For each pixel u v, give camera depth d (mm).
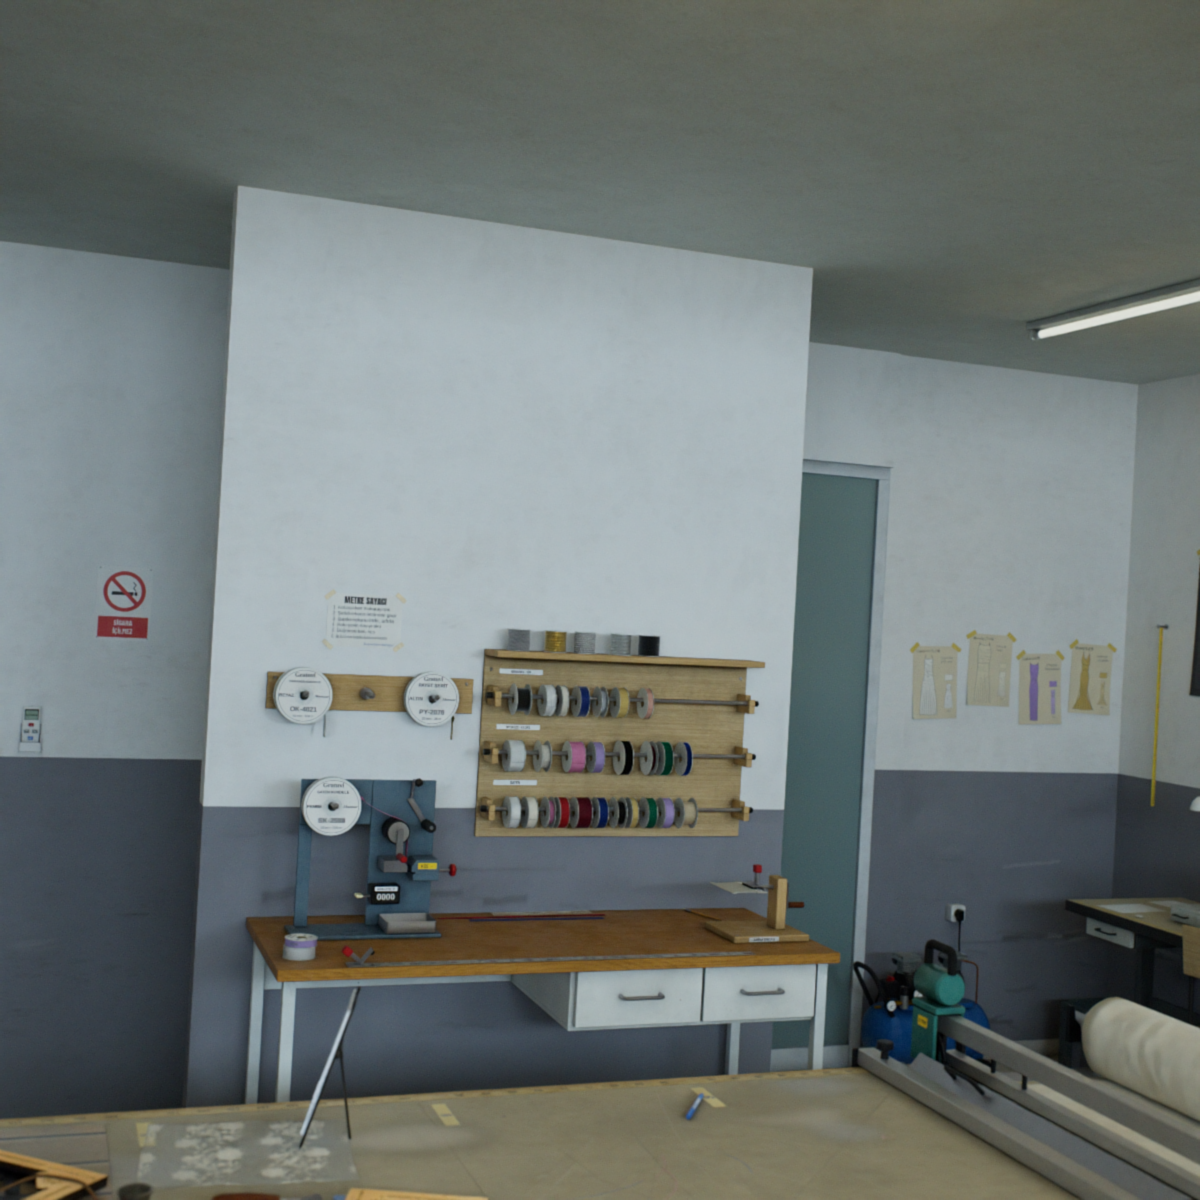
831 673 6044
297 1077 4163
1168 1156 2613
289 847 4149
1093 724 6455
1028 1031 6359
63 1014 5012
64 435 4993
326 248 4166
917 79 3010
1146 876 6303
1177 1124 2394
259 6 2817
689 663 4401
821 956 4041
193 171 3967
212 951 4081
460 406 4301
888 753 6112
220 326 5162
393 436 4236
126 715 5070
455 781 4308
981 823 6268
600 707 4331
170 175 4018
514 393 4356
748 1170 2435
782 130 3371
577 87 3164
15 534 4944
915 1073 2895
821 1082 2918
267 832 4128
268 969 4083
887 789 6112
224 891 4090
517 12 2779
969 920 6253
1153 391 6424
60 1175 2202
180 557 5124
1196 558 6130
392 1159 2399
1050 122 3221
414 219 4250
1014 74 2954
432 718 4212
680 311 4531
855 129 3337
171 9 2856
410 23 2861
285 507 4135
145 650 5089
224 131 3604
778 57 2932
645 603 4502
